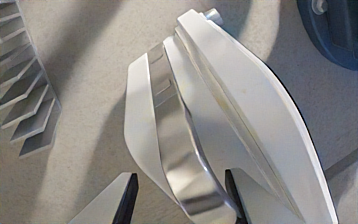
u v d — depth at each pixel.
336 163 0.302
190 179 0.070
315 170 0.079
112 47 0.175
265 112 0.070
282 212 0.067
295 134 0.071
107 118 0.192
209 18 0.163
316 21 0.186
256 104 0.071
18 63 0.156
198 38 0.116
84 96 0.182
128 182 0.093
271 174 0.105
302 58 0.214
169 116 0.092
